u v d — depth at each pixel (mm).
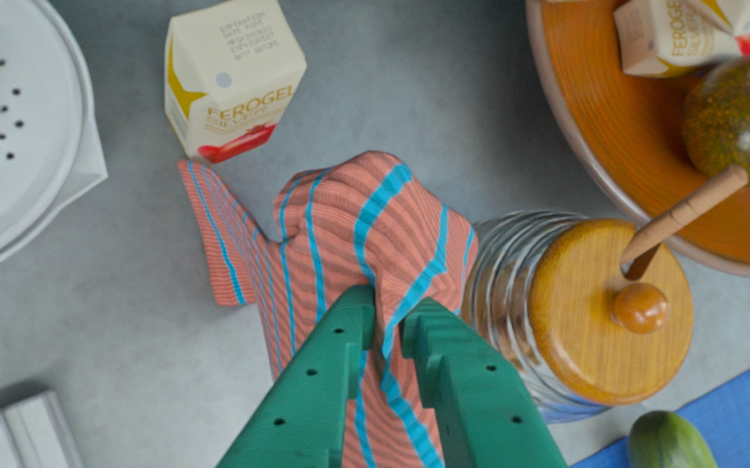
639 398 248
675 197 368
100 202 319
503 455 90
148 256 322
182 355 320
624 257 261
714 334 412
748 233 366
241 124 268
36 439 269
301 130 354
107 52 331
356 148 361
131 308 316
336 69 365
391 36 378
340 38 368
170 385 316
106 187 321
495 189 382
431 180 372
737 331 417
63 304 308
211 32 239
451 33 389
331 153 357
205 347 323
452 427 100
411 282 115
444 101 381
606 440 379
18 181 260
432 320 112
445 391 104
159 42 339
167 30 341
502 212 381
